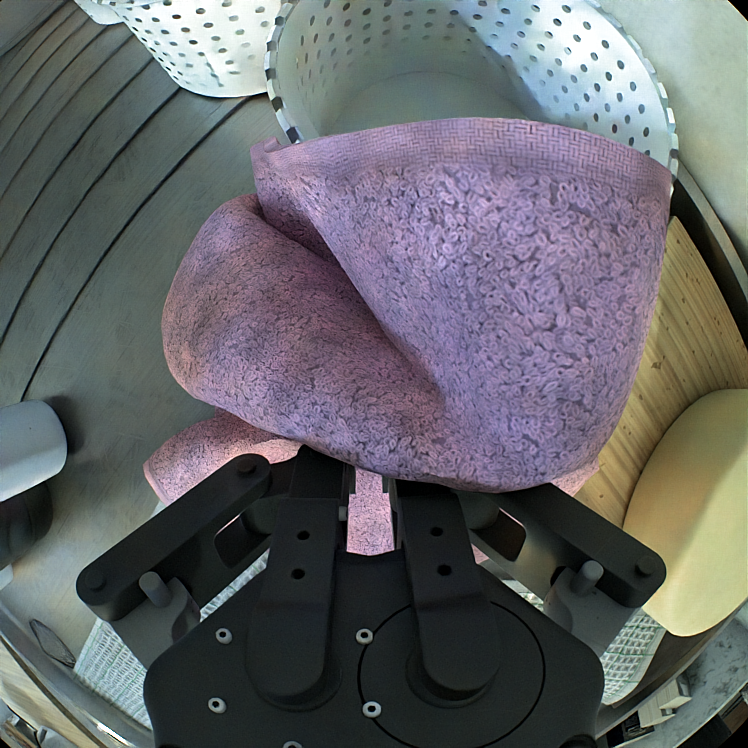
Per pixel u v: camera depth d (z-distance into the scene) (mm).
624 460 160
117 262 170
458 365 75
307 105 107
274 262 113
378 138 59
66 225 167
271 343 95
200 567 79
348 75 135
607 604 62
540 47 111
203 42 107
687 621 113
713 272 159
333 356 92
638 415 157
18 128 157
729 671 310
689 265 149
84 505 186
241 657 53
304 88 99
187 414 179
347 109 158
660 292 151
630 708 182
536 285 53
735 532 108
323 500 80
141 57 155
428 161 55
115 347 175
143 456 181
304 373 89
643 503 145
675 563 113
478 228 55
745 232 130
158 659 50
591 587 63
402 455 76
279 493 94
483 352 65
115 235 166
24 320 173
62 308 170
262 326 98
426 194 59
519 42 113
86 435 181
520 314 56
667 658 168
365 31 111
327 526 73
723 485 106
